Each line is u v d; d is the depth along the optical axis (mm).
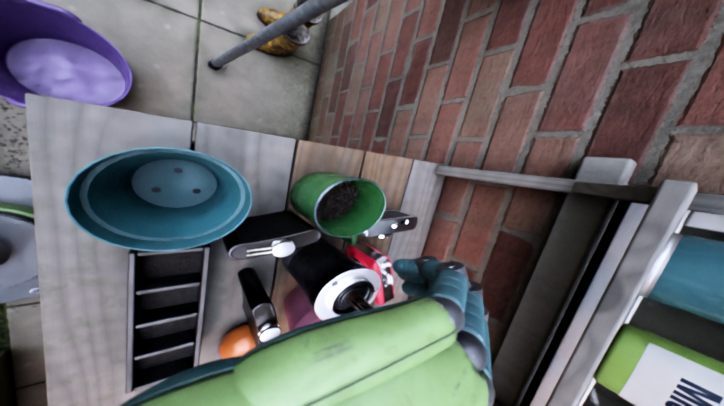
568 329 430
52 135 209
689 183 185
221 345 332
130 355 252
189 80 875
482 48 499
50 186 217
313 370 59
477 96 502
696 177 283
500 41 471
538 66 417
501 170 457
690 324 1184
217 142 277
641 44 323
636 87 325
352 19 913
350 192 363
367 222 336
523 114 432
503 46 466
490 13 490
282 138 315
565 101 385
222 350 327
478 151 494
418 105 629
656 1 315
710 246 195
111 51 670
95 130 222
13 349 841
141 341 276
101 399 294
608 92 346
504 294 441
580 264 334
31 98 197
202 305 277
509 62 456
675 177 295
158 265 263
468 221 503
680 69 296
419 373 69
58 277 239
